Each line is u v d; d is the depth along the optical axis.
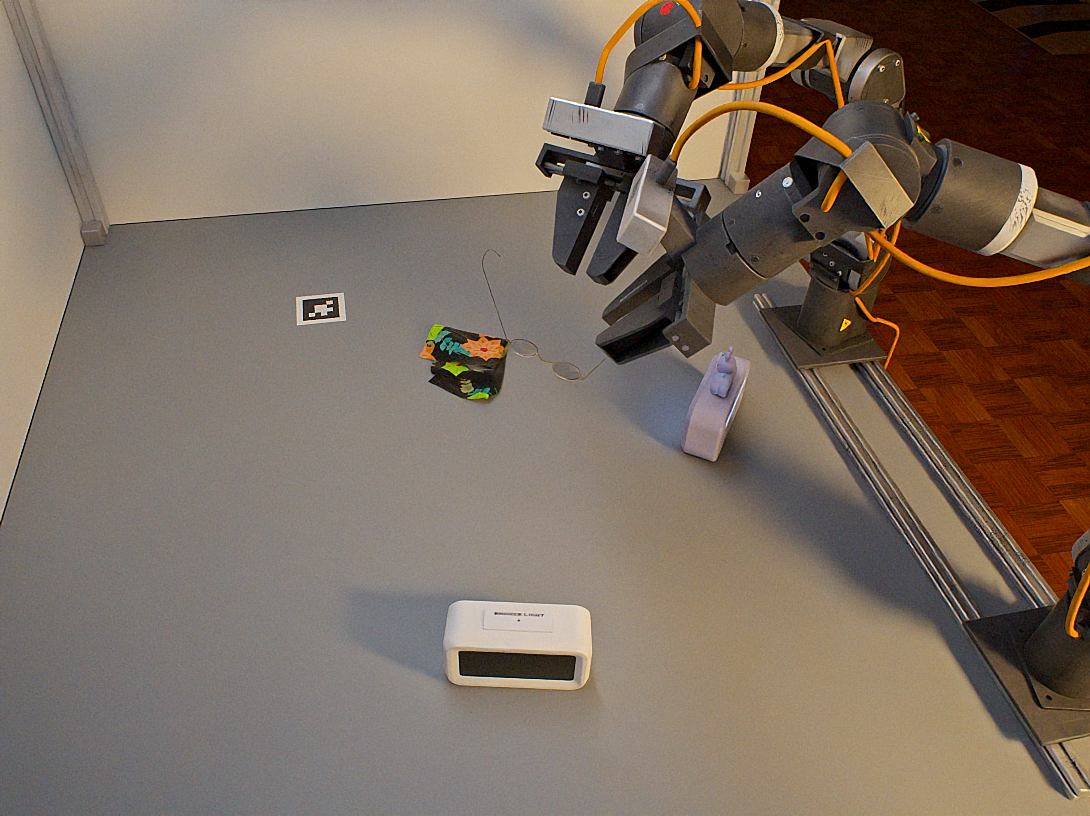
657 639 0.868
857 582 0.926
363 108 1.350
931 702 0.827
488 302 1.271
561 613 0.799
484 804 0.745
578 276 1.327
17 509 0.964
